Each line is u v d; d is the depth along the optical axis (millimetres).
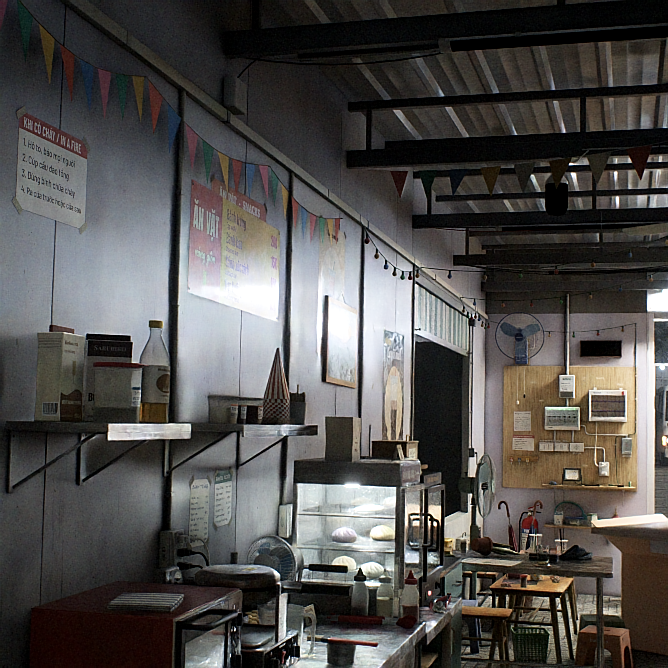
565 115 5201
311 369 4381
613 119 5234
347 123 4944
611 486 9147
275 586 2622
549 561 5626
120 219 2736
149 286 2902
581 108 4671
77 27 2519
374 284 5465
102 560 2640
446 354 9793
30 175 2320
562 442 9390
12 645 2250
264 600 2590
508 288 9333
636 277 9354
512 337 9597
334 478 3574
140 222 2848
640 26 3081
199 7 3238
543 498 9409
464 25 3233
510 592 6238
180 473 3102
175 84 3040
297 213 4198
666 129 5314
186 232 3145
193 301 3196
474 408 8989
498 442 9553
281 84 4005
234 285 3521
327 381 4555
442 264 7454
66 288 2473
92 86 2591
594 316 9422
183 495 3122
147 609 2142
